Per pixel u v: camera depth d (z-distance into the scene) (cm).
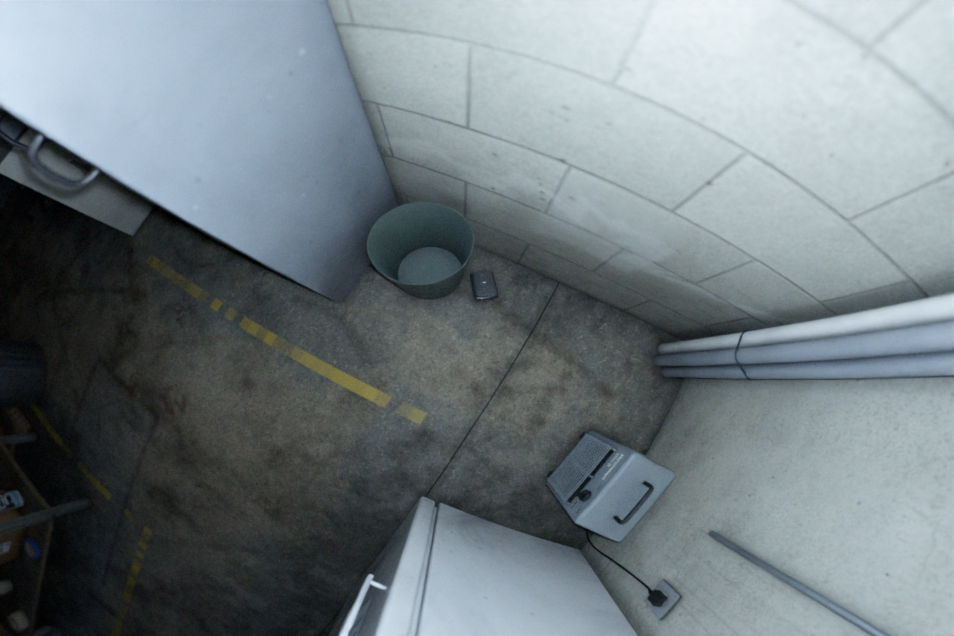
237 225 49.9
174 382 102.0
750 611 29.8
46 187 67.8
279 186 53.9
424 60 41.9
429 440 99.5
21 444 89.2
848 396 41.4
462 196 83.5
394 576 47.8
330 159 62.0
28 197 127.8
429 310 109.5
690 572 48.4
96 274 112.6
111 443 94.3
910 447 24.7
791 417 53.1
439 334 107.6
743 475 56.1
